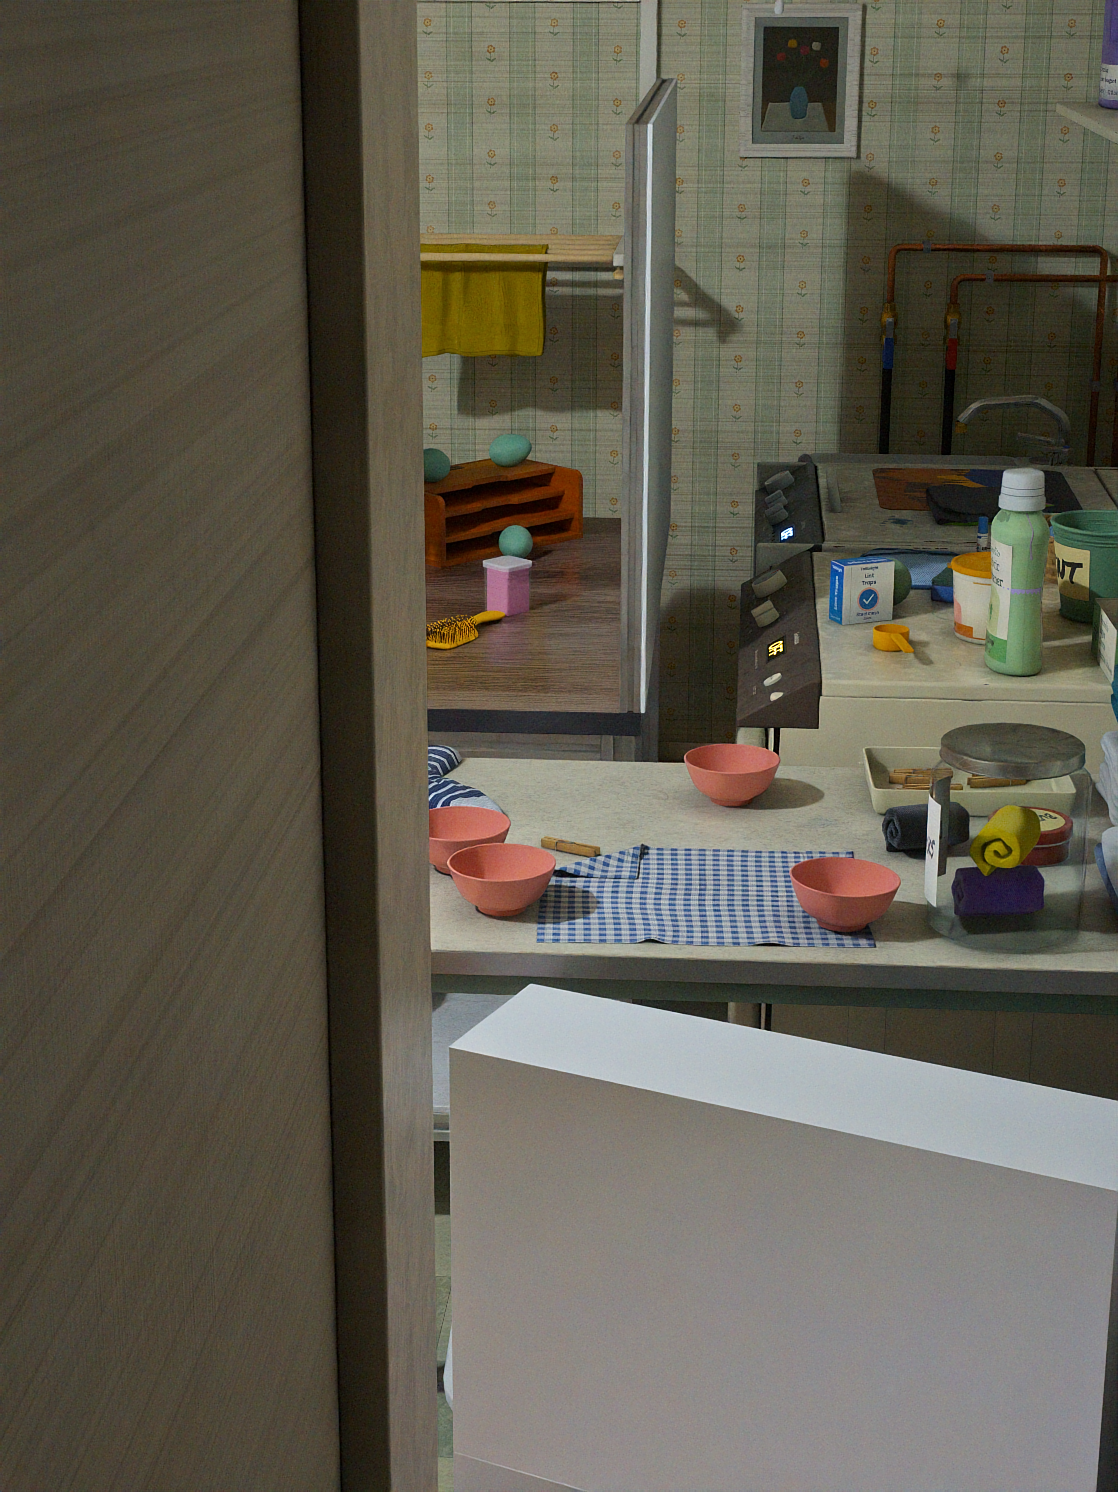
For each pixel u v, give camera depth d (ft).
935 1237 6.827
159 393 2.062
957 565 11.076
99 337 1.869
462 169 17.031
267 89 2.485
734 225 17.001
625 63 16.737
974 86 16.606
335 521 2.804
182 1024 2.207
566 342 17.330
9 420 1.648
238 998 2.452
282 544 2.624
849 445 17.391
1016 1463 6.905
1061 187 16.758
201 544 2.235
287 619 2.663
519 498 14.513
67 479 1.791
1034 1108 7.009
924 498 14.048
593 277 17.181
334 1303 3.099
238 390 2.379
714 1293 7.206
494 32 16.744
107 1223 1.960
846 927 8.506
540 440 17.552
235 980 2.435
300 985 2.799
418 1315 3.412
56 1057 1.800
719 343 17.249
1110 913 8.706
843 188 16.870
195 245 2.182
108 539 1.909
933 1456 7.020
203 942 2.285
